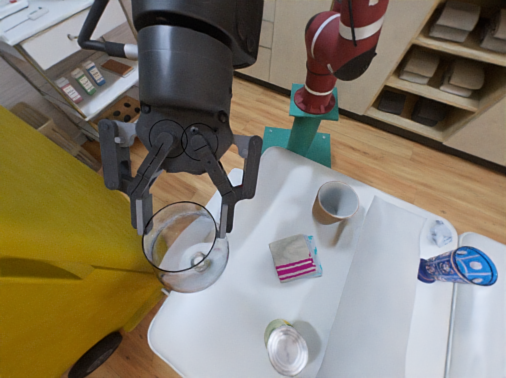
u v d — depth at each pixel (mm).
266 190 629
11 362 499
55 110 1305
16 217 303
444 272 424
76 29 882
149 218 196
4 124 595
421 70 1174
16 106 1107
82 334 685
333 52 607
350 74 621
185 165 173
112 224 638
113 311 761
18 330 431
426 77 1202
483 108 1103
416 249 431
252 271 520
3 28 777
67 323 582
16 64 1071
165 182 1364
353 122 1582
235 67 210
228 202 185
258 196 620
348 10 471
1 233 282
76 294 508
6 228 286
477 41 1020
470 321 466
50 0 885
